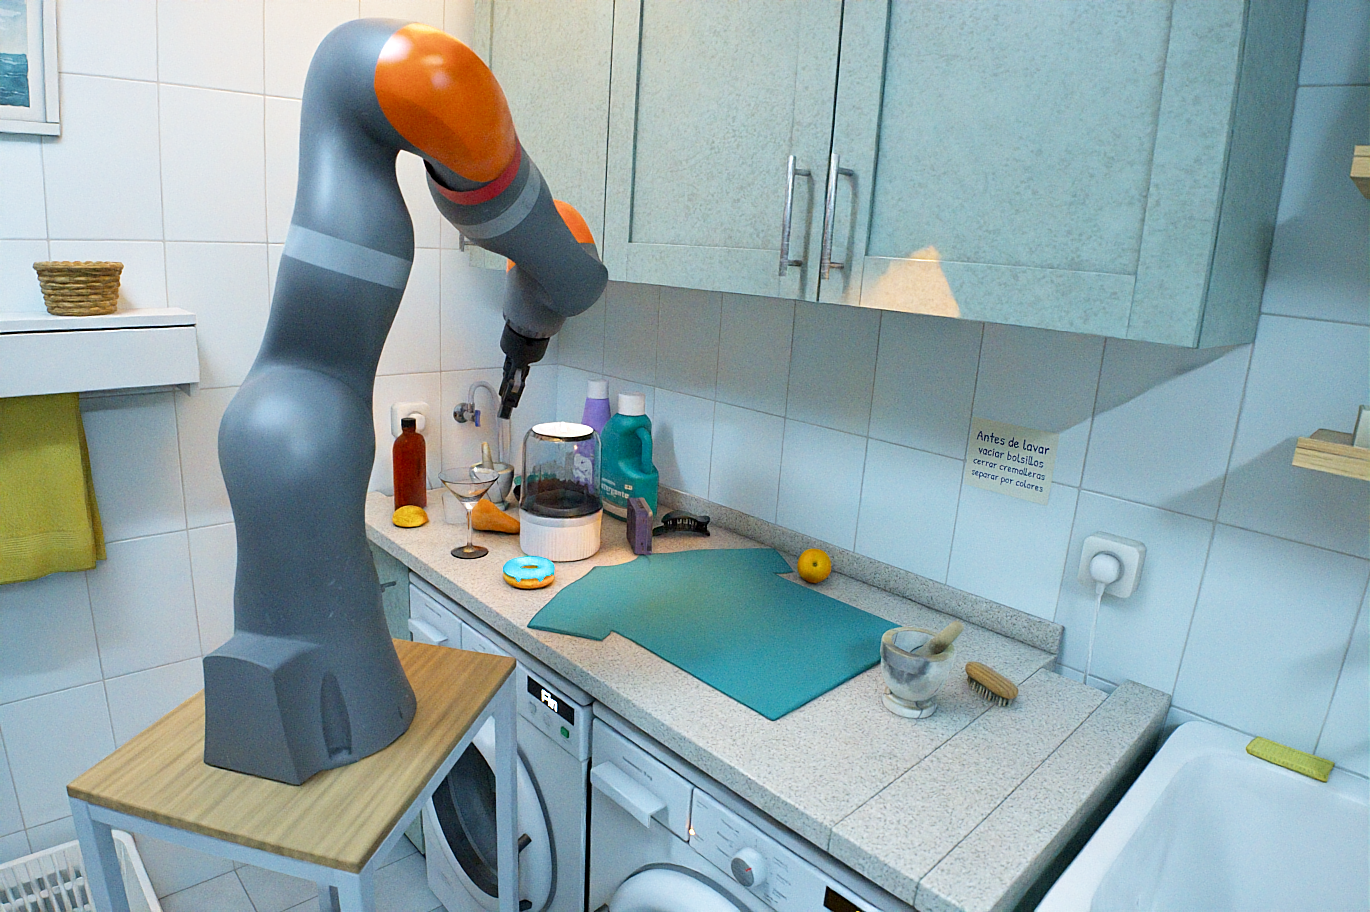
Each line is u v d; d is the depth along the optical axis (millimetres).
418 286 1881
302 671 867
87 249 1402
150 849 1693
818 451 1603
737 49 1213
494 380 2081
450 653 1171
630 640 1261
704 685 1140
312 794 842
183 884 1760
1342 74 918
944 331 1374
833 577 1561
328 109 823
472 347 2016
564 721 1273
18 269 1331
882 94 1046
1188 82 780
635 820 1178
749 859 972
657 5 1324
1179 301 817
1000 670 1223
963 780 948
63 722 1524
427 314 1913
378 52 783
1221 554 1098
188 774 851
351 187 822
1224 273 846
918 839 843
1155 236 826
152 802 799
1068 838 914
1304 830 982
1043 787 938
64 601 1490
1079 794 925
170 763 865
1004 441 1317
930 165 1012
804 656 1231
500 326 2059
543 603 1371
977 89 953
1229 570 1092
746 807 995
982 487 1355
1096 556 1177
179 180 1485
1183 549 1135
